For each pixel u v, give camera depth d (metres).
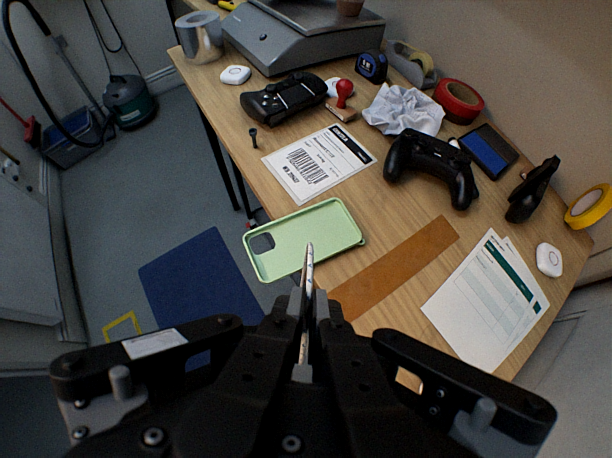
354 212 0.378
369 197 0.390
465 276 0.344
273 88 0.401
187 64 0.527
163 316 1.135
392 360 0.072
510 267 0.353
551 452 0.211
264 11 0.498
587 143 0.341
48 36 0.878
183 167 1.488
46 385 0.926
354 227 0.360
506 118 0.479
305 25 0.428
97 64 1.297
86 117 1.443
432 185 0.407
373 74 0.491
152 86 1.689
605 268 0.382
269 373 0.051
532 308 0.327
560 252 0.371
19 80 1.022
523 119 0.443
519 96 0.423
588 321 0.356
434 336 0.311
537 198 0.324
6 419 0.814
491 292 0.336
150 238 1.295
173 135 1.596
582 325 0.363
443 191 0.404
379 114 0.465
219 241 1.305
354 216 0.375
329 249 0.347
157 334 0.066
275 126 0.439
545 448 0.223
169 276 1.217
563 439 0.213
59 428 0.851
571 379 0.285
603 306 0.348
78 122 1.429
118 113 1.402
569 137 0.369
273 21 0.471
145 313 1.138
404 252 0.356
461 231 0.375
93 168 1.475
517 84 0.413
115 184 1.426
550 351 0.396
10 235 0.736
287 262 0.337
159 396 0.059
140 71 1.542
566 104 0.344
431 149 0.378
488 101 0.497
